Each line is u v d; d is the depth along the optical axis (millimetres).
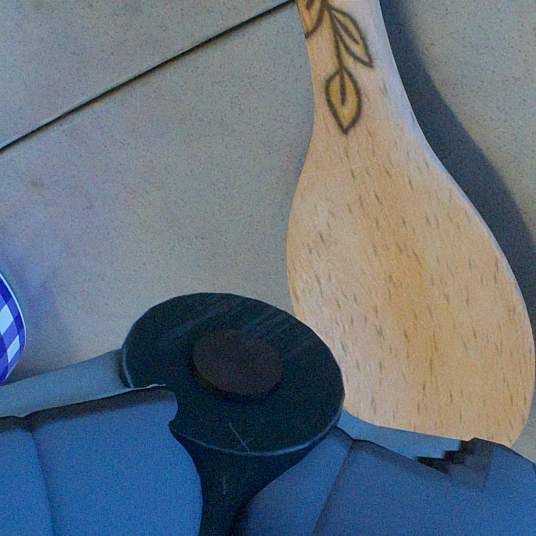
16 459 65
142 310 329
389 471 73
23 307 350
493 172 247
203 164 277
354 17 214
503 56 224
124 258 314
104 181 294
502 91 230
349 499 72
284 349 78
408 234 258
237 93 256
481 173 248
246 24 243
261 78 251
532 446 309
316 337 79
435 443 78
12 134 294
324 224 261
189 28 247
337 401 76
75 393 72
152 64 259
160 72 261
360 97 229
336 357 293
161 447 69
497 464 77
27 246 327
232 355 75
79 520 67
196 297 79
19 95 282
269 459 71
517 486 75
